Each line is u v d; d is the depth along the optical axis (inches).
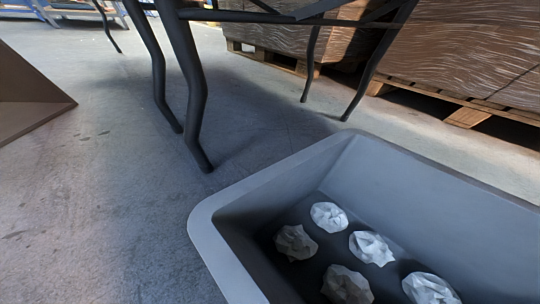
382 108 31.41
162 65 14.52
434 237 9.85
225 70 44.19
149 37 12.62
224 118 25.01
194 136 11.64
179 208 13.56
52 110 22.77
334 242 12.10
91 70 37.77
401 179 9.54
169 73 39.49
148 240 11.60
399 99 35.59
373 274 10.73
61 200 13.47
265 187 7.05
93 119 22.67
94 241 11.35
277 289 5.78
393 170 9.61
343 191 13.50
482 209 7.53
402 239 11.63
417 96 37.74
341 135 9.82
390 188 10.33
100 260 10.55
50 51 48.08
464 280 9.85
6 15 110.25
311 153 8.37
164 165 17.04
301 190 11.91
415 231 10.57
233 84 36.43
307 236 11.23
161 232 12.06
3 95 22.89
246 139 21.31
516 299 8.36
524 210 6.58
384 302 9.69
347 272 9.38
